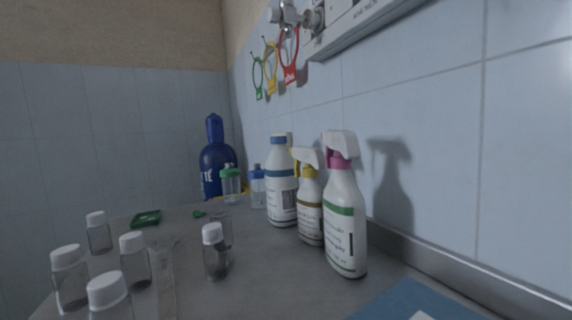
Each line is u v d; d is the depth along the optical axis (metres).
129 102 1.307
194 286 0.340
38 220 1.177
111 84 1.264
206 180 1.219
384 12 0.316
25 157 1.136
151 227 0.590
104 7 1.223
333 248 0.348
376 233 0.411
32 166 1.150
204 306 0.298
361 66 0.415
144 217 0.665
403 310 0.250
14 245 1.145
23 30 1.096
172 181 1.441
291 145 0.722
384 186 0.398
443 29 0.282
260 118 0.993
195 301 0.308
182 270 0.384
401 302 0.261
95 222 0.452
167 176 1.426
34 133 1.143
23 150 1.131
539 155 0.218
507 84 0.233
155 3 1.323
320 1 0.427
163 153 1.405
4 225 1.123
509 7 0.225
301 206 0.443
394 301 0.264
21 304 1.175
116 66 1.267
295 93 0.665
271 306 0.290
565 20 0.194
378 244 0.409
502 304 0.248
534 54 0.213
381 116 0.387
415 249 0.340
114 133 1.288
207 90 1.487
